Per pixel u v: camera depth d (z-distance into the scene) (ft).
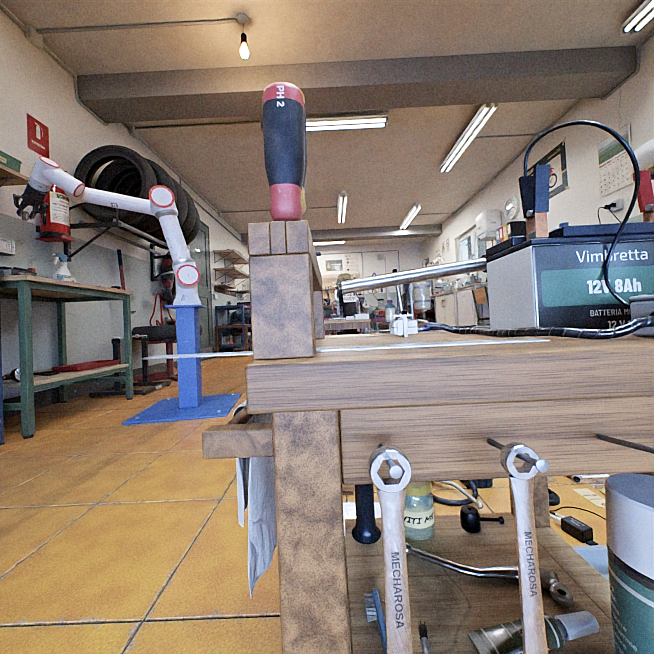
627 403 0.648
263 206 16.922
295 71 7.752
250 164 12.485
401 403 0.583
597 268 0.946
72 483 3.101
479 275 16.370
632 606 0.741
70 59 7.354
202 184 14.018
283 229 0.655
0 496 2.912
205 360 14.623
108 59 7.401
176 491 2.854
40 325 6.524
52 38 6.814
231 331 18.227
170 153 11.448
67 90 7.503
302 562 0.615
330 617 0.613
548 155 10.864
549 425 0.649
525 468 0.544
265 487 0.994
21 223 6.224
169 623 1.570
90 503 2.719
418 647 1.052
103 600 1.724
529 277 0.965
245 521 2.366
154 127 9.867
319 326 1.398
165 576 1.872
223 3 6.246
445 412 0.651
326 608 0.613
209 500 2.679
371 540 1.557
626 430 0.647
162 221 5.293
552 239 0.949
